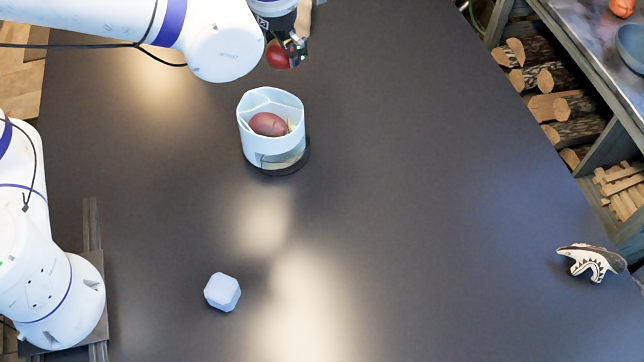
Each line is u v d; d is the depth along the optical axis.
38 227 0.729
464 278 0.966
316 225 1.032
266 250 0.998
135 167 1.111
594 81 1.200
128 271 0.966
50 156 1.128
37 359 0.826
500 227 1.031
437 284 0.959
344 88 1.255
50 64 1.314
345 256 0.992
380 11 1.439
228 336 0.897
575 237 1.017
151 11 0.505
